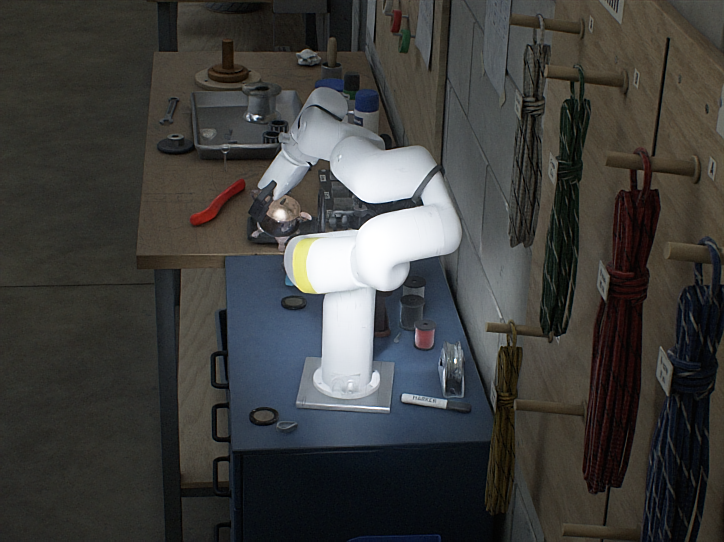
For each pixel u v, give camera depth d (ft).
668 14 5.175
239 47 22.121
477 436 8.362
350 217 9.198
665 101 5.186
